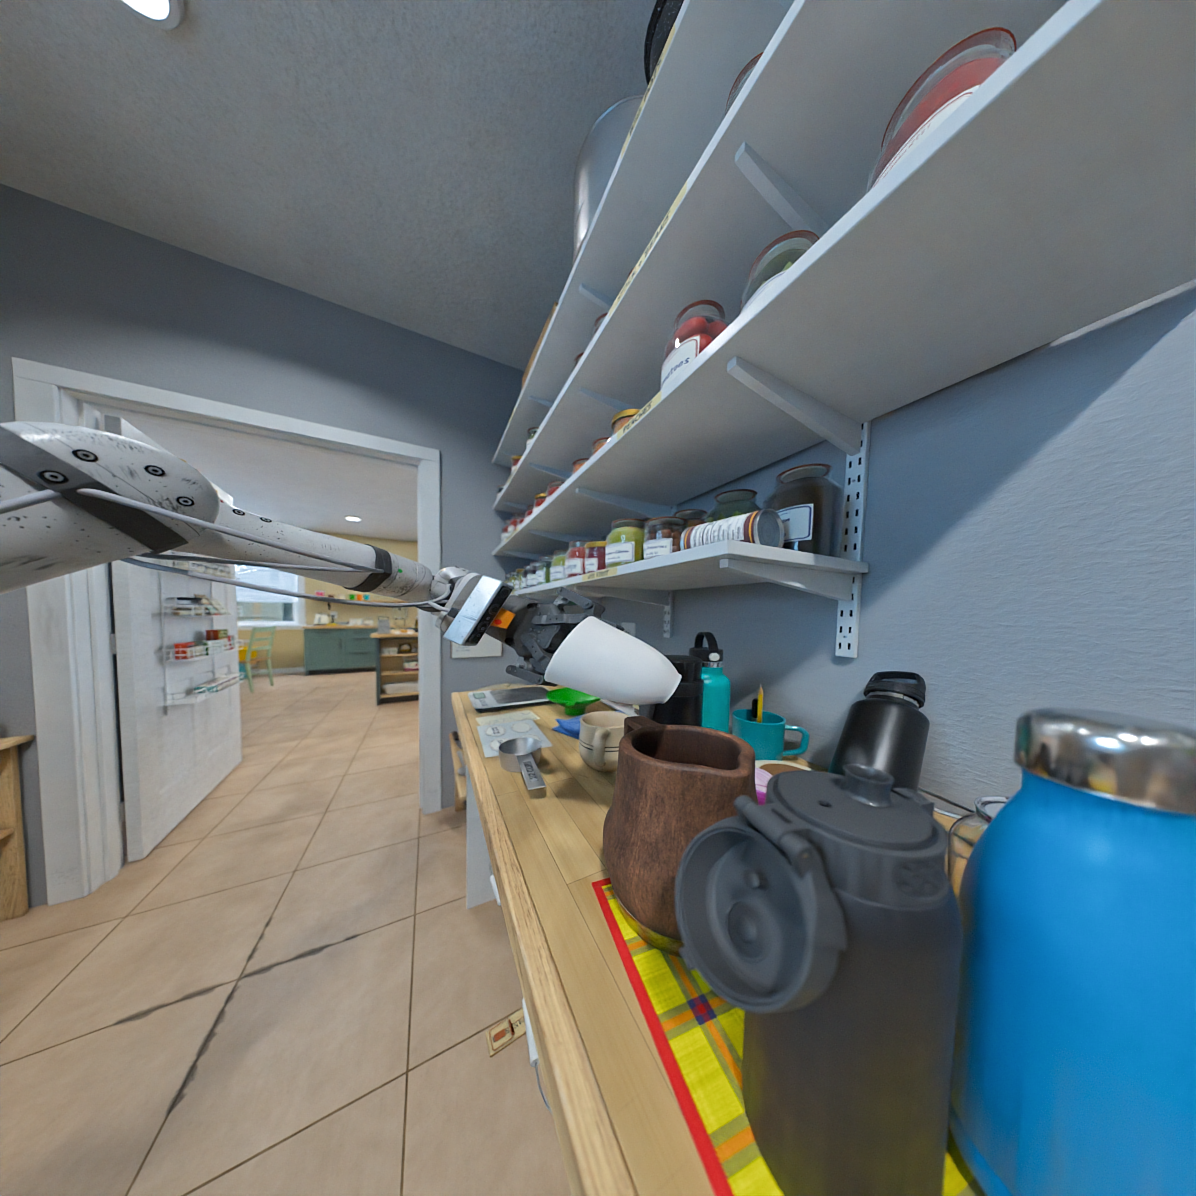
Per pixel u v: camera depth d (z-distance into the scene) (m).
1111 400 0.299
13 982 0.784
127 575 1.114
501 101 0.739
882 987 0.112
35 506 0.174
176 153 0.830
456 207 0.934
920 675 0.417
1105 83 0.166
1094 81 0.165
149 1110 0.586
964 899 0.144
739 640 0.660
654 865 0.219
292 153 0.827
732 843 0.159
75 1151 0.541
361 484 2.984
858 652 0.477
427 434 1.391
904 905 0.113
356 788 1.659
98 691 1.048
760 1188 0.135
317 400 1.220
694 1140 0.147
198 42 0.667
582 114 0.757
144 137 0.802
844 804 0.140
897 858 0.114
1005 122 0.179
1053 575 0.328
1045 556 0.332
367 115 0.763
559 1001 0.201
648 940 0.232
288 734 2.370
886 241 0.236
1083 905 0.112
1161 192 0.207
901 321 0.300
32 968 0.815
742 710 0.581
